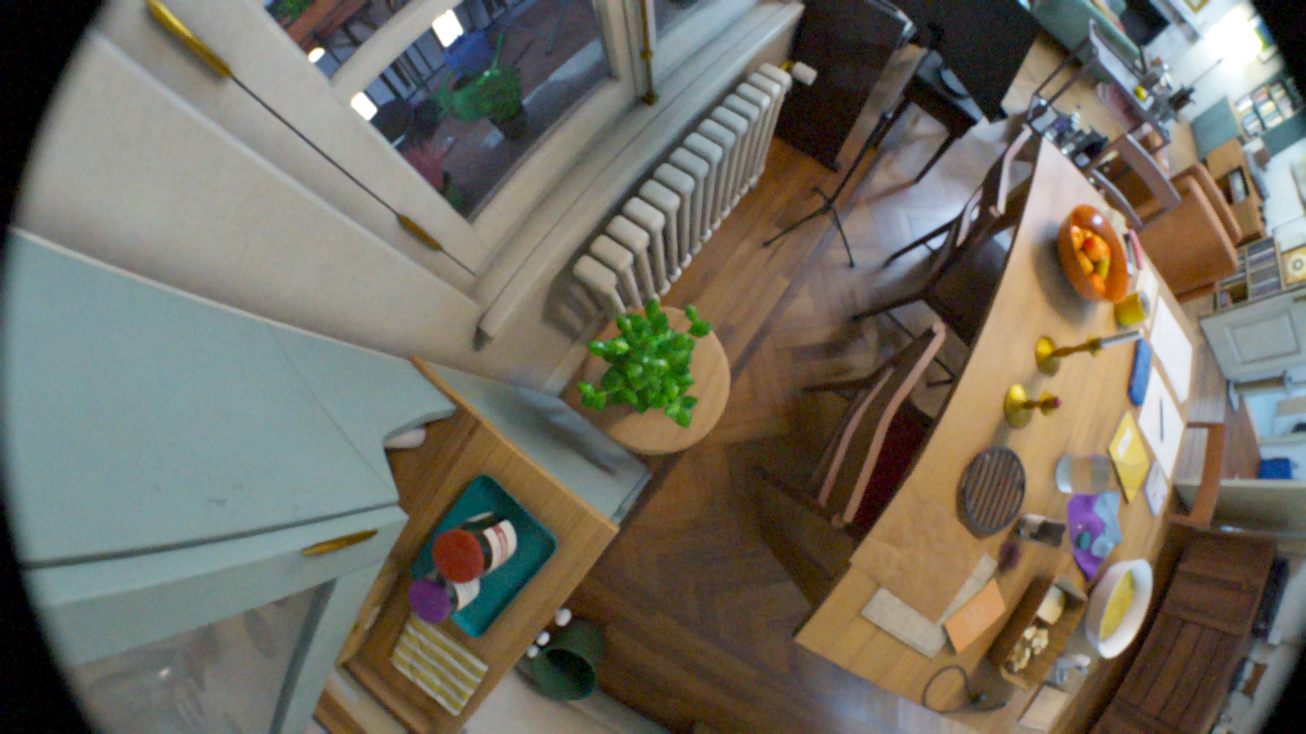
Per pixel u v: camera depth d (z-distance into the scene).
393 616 0.548
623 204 1.003
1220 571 0.778
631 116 0.826
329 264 0.381
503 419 0.699
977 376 0.715
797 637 0.660
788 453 1.440
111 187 0.093
